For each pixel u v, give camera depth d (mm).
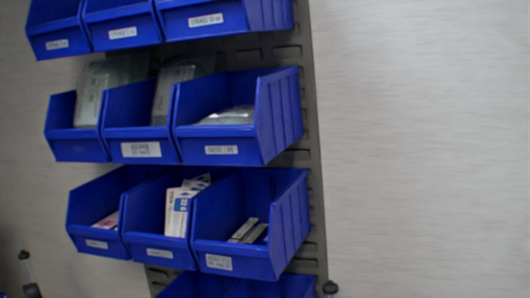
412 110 751
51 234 1209
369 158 803
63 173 1118
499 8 654
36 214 1211
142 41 658
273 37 787
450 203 769
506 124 698
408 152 773
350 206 843
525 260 743
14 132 1154
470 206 756
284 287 908
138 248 779
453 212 771
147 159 715
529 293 754
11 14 1044
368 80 766
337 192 845
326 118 813
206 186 839
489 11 661
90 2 684
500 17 657
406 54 729
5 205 1262
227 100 821
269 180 847
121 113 763
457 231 777
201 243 706
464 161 740
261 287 933
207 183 839
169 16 629
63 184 1130
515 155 705
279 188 851
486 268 774
